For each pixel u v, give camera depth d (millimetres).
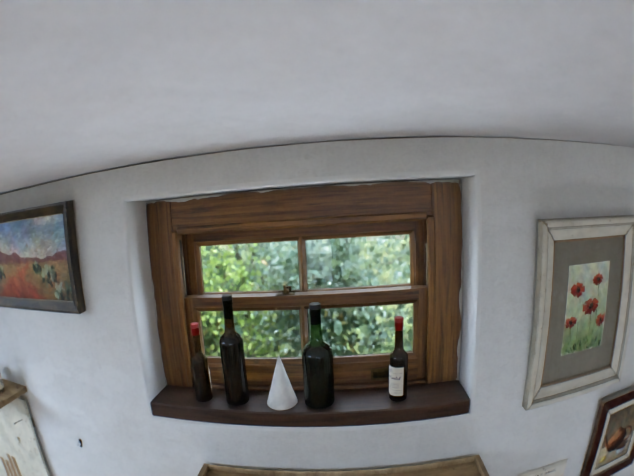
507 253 965
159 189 1043
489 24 284
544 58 342
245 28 300
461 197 1089
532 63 365
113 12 224
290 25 303
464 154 954
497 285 975
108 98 421
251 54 363
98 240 1080
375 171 982
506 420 1004
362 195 1119
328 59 394
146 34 276
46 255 1076
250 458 1094
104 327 1106
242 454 1095
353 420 1041
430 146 962
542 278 914
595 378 939
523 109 601
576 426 981
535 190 941
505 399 999
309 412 1056
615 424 945
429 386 1130
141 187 1048
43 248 1074
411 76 457
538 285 933
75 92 367
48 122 448
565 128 741
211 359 1247
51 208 1033
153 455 1135
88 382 1137
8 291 1122
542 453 1002
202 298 1220
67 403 1163
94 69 319
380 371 1183
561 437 991
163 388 1212
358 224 1205
